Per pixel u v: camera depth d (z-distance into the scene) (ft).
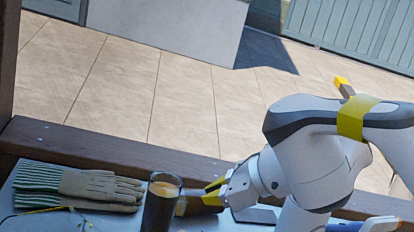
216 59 19.073
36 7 16.861
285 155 2.481
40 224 3.503
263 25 26.699
